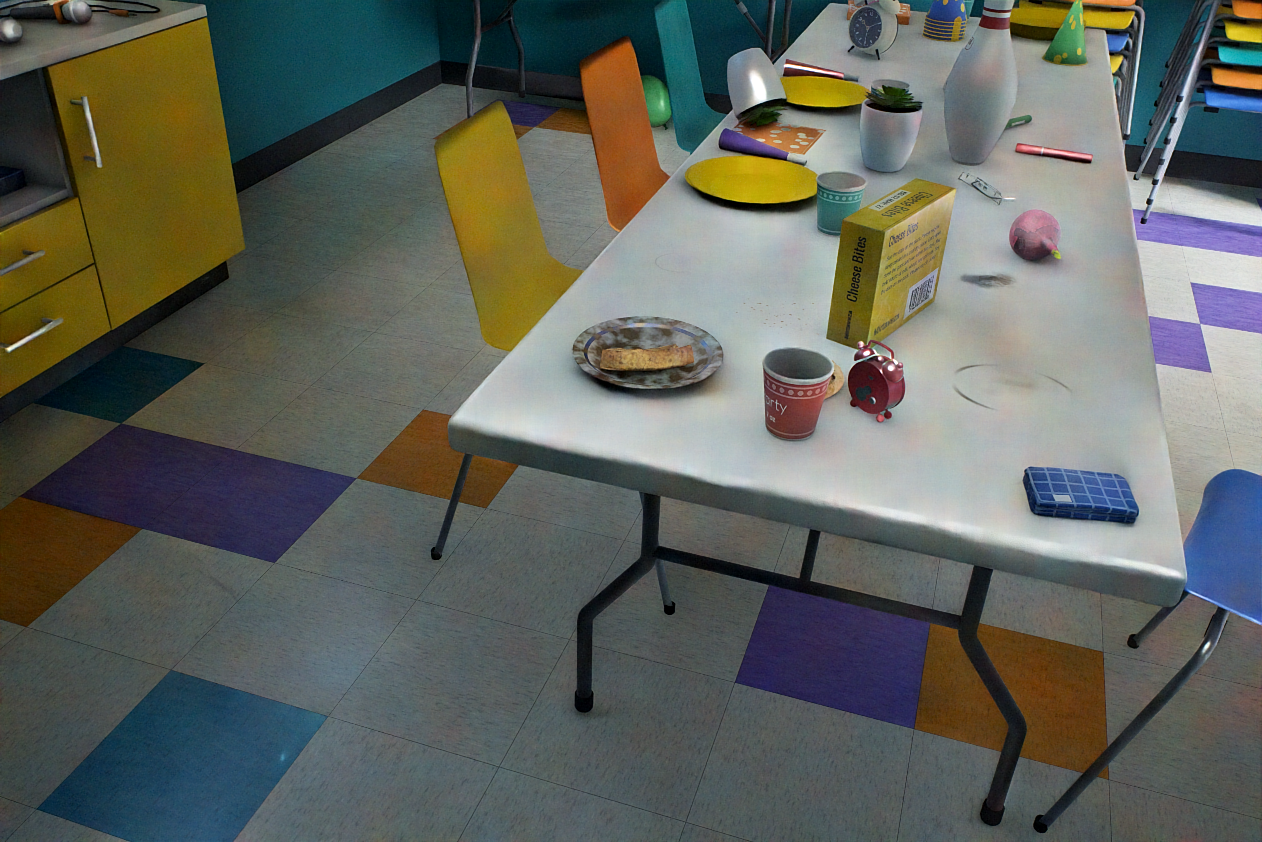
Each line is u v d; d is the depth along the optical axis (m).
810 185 1.833
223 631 1.964
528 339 1.365
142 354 2.803
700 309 1.452
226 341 2.876
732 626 2.018
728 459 1.153
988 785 1.729
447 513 2.099
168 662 1.896
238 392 2.661
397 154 4.164
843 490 1.112
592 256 3.416
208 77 2.862
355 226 3.558
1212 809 1.703
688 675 1.910
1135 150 4.229
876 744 1.792
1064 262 1.623
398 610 2.026
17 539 2.163
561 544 2.205
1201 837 1.659
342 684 1.866
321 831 1.618
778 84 2.101
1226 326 3.142
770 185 1.859
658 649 1.961
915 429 1.216
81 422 2.526
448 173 1.873
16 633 1.943
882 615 2.057
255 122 3.796
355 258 3.346
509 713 1.823
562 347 1.350
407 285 3.197
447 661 1.919
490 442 1.198
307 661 1.908
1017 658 1.971
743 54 2.098
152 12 2.695
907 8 3.026
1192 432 2.646
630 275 1.535
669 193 1.814
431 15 4.810
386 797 1.672
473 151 1.965
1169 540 1.059
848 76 2.436
